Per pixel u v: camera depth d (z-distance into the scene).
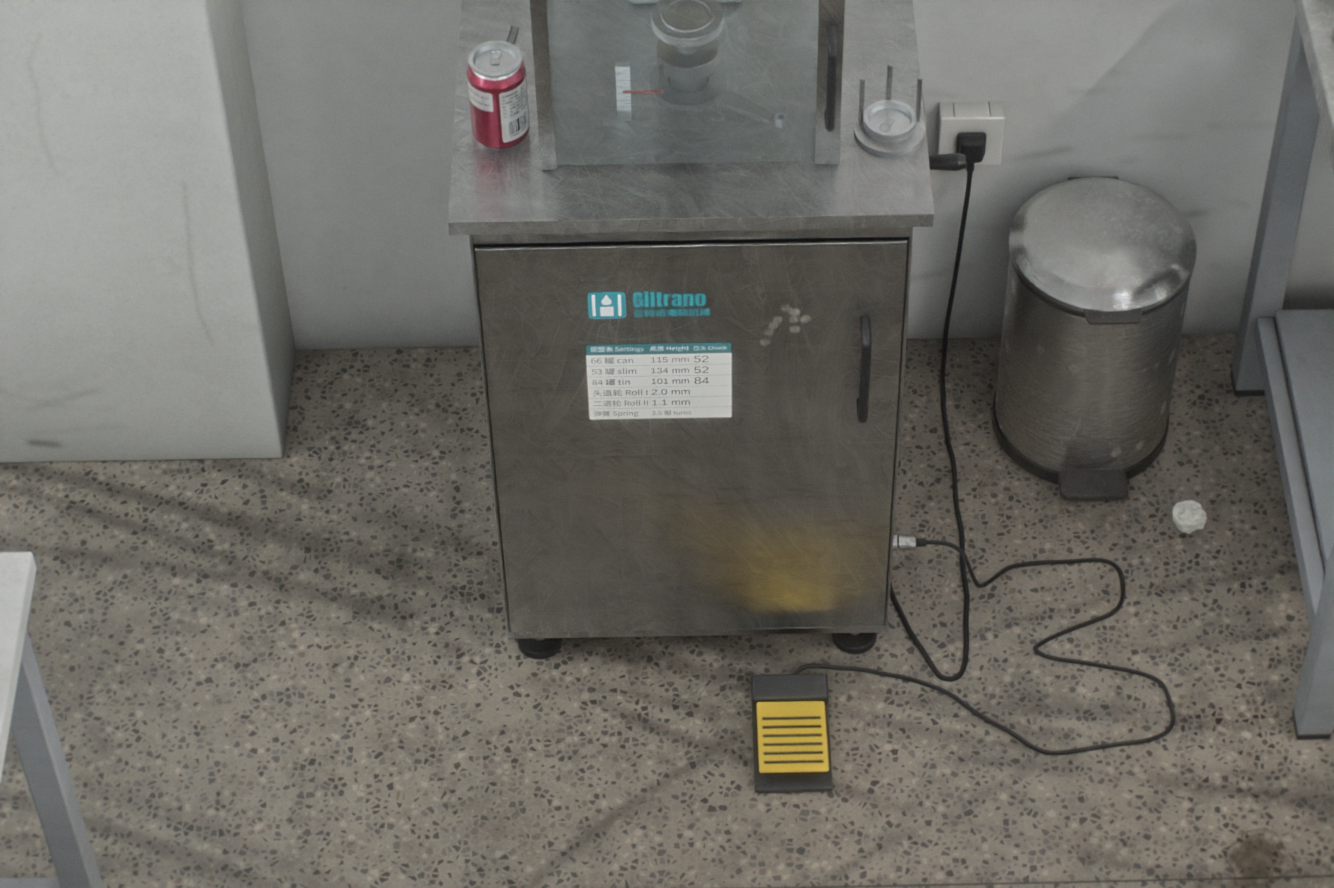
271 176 4.013
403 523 4.050
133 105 3.633
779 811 3.723
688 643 3.904
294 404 4.201
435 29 3.821
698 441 3.542
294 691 3.860
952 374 4.221
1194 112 3.942
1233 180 4.037
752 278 3.335
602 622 3.803
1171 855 3.668
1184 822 3.701
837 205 3.254
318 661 3.893
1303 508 3.829
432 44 3.841
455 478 4.103
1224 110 3.940
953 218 4.086
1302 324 4.030
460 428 4.166
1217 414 4.162
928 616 3.928
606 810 3.728
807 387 3.472
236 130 3.736
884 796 3.736
